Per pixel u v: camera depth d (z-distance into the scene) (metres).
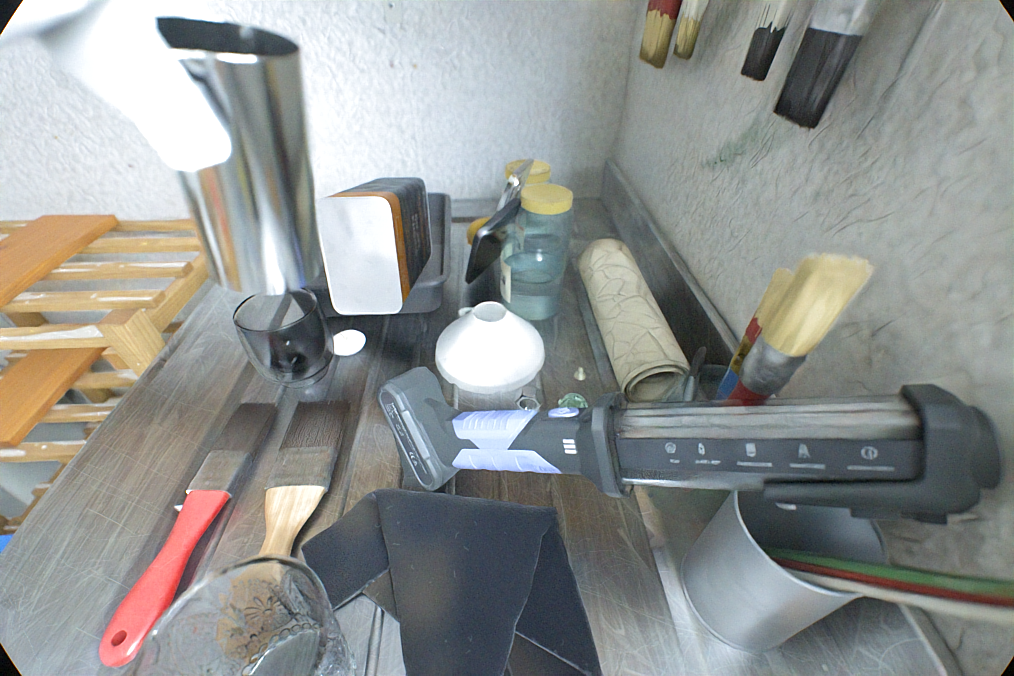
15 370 0.777
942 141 0.219
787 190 0.333
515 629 0.281
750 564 0.229
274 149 0.157
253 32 0.165
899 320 0.245
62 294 0.587
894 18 0.241
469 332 0.448
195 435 0.394
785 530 0.289
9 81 0.631
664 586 0.310
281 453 0.370
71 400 1.094
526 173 0.547
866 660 0.256
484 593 0.288
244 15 0.604
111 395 1.068
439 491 0.364
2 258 0.622
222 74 0.134
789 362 0.221
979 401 0.206
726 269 0.422
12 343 0.516
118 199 0.763
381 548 0.319
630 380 0.407
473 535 0.314
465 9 0.615
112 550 0.317
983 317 0.203
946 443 0.182
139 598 0.284
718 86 0.424
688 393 0.310
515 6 0.617
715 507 0.350
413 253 0.457
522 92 0.692
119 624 0.273
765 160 0.357
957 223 0.213
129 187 0.751
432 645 0.270
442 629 0.277
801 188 0.318
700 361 0.291
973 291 0.207
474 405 0.436
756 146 0.368
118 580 0.302
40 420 0.724
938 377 0.225
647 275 0.589
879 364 0.259
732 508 0.242
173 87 0.115
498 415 0.311
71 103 0.660
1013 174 0.189
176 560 0.304
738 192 0.397
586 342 0.511
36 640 0.272
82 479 0.359
